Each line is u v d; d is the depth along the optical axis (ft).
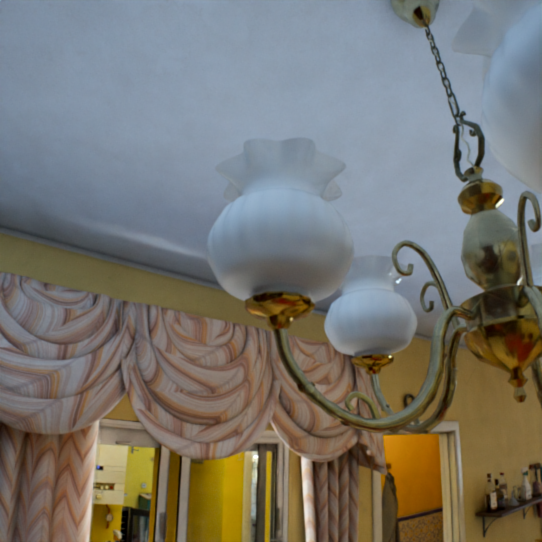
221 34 2.379
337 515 5.661
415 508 13.666
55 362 3.852
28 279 4.165
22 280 4.103
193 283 6.119
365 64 2.569
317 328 7.282
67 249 5.144
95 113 3.003
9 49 2.361
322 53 2.504
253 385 5.088
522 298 1.100
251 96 2.877
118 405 4.891
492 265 1.262
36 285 4.198
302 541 5.674
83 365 3.995
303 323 7.129
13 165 3.568
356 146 3.361
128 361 4.368
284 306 1.127
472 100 2.783
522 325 1.101
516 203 4.014
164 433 4.234
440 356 1.168
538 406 11.915
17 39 2.296
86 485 4.038
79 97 2.835
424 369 8.759
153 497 14.081
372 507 6.649
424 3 1.898
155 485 14.162
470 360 10.073
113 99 2.875
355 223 4.556
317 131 3.210
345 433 5.796
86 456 4.127
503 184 3.724
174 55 2.525
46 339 3.934
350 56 2.515
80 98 2.845
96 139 3.290
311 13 2.228
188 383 4.545
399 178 3.748
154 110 3.000
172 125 3.160
